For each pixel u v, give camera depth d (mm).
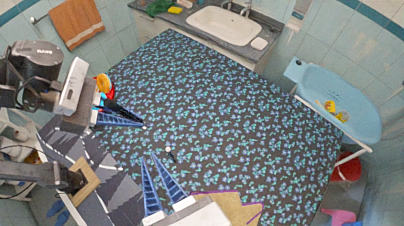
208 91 792
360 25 715
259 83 819
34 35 877
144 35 1638
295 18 986
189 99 769
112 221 506
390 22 576
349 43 834
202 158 633
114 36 1481
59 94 205
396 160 991
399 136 832
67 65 1239
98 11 1192
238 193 565
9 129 1007
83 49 1288
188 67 871
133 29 1615
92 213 515
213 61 894
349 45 842
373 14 622
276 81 1523
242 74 848
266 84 816
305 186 563
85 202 533
